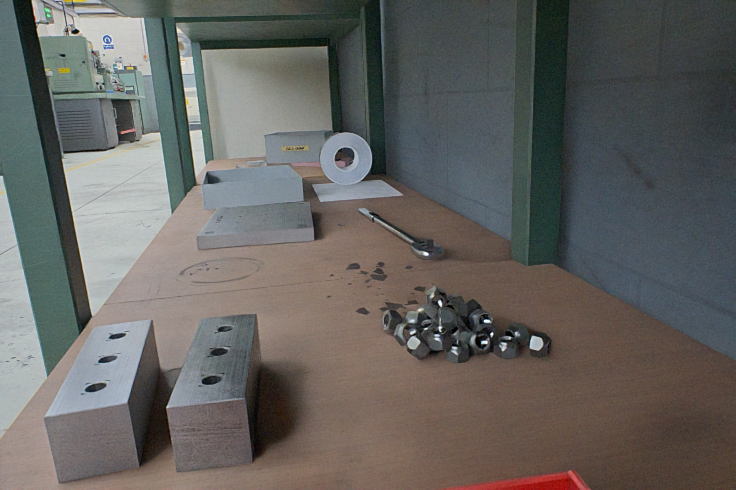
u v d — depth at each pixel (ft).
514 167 2.481
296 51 8.637
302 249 2.933
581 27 2.329
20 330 3.797
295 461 1.197
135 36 35.222
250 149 8.874
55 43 19.981
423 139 4.706
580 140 2.415
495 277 2.333
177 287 2.408
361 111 7.336
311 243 3.049
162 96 5.146
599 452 1.177
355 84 7.577
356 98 7.604
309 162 6.947
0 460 1.251
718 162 1.699
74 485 1.155
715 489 1.053
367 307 2.066
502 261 2.551
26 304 4.318
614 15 2.113
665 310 1.991
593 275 2.414
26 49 1.885
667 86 1.878
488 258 2.608
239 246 3.059
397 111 5.477
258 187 4.284
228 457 1.185
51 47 19.988
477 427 1.287
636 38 2.005
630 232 2.142
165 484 1.144
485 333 1.628
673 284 1.939
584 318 1.870
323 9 4.445
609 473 1.111
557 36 2.227
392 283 2.321
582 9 2.310
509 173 3.137
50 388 1.571
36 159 1.967
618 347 1.649
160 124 5.204
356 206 4.054
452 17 3.775
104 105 21.277
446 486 1.097
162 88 5.129
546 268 2.418
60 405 1.160
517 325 1.678
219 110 8.634
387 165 6.134
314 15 5.665
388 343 1.753
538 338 1.580
